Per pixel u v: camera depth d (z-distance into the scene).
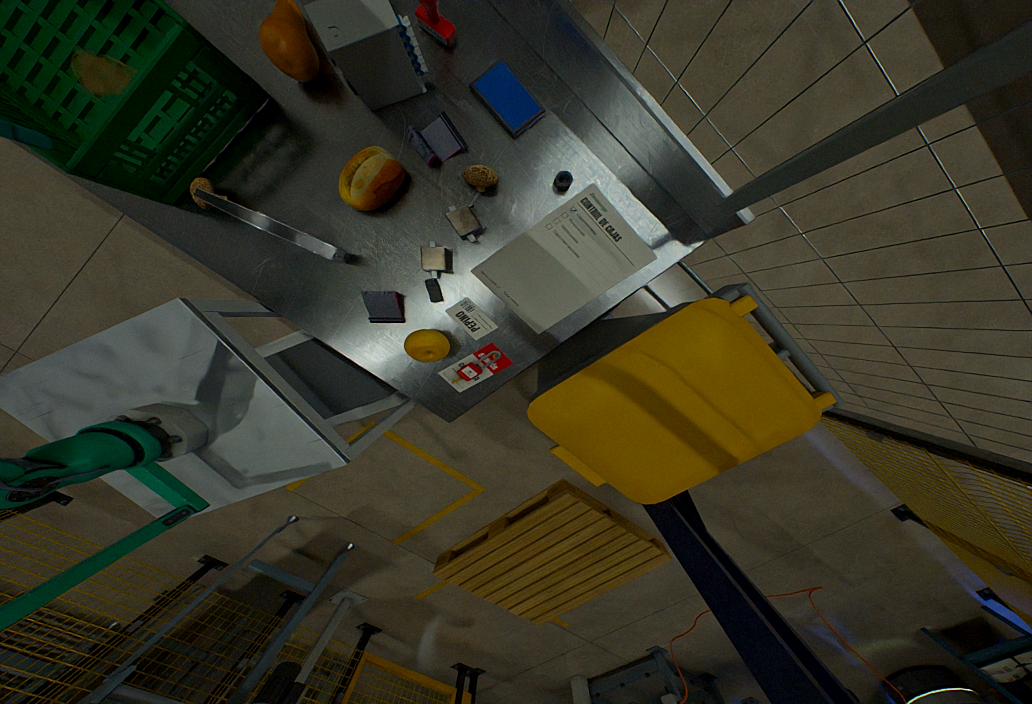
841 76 1.087
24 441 1.584
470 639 2.242
